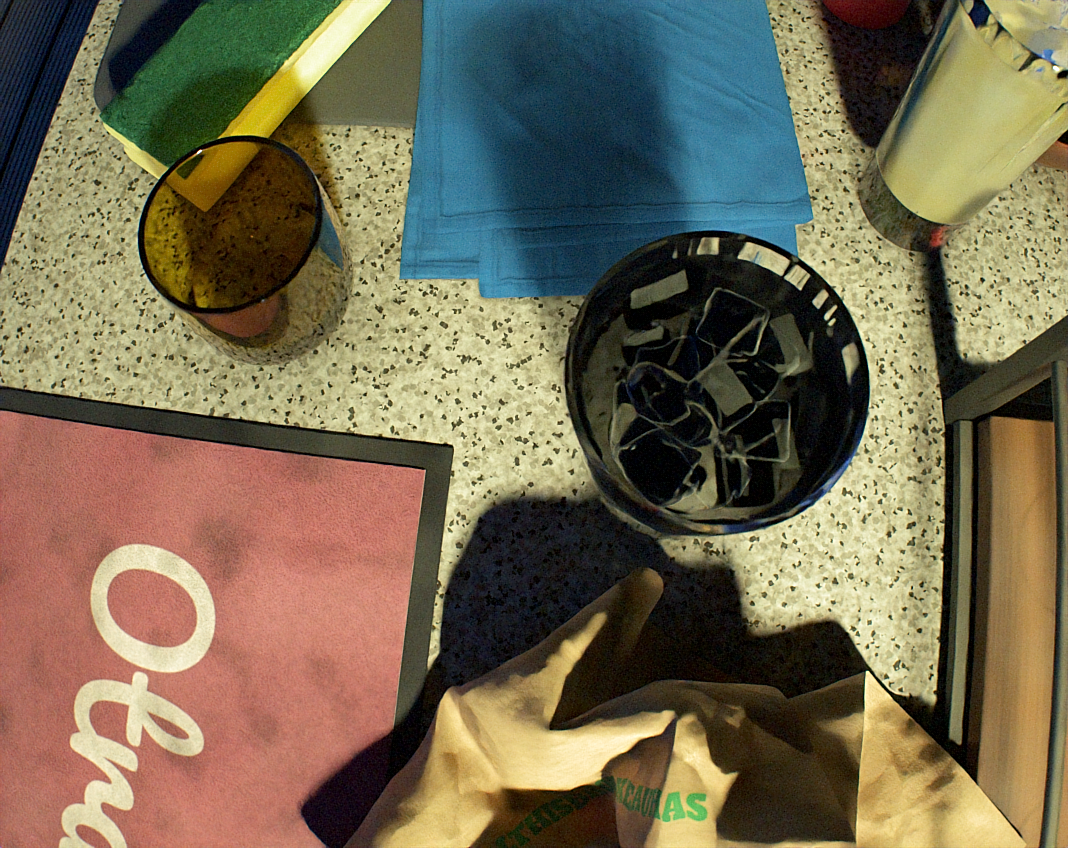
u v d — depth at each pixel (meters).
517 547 0.382
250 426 0.398
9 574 0.373
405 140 0.446
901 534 0.380
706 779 0.274
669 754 0.278
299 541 0.380
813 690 0.360
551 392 0.404
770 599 0.373
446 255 0.424
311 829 0.340
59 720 0.352
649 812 0.276
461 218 0.429
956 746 0.337
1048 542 0.348
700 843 0.259
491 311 0.416
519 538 0.383
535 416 0.400
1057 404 0.297
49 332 0.415
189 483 0.388
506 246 0.422
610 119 0.443
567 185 0.431
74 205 0.438
